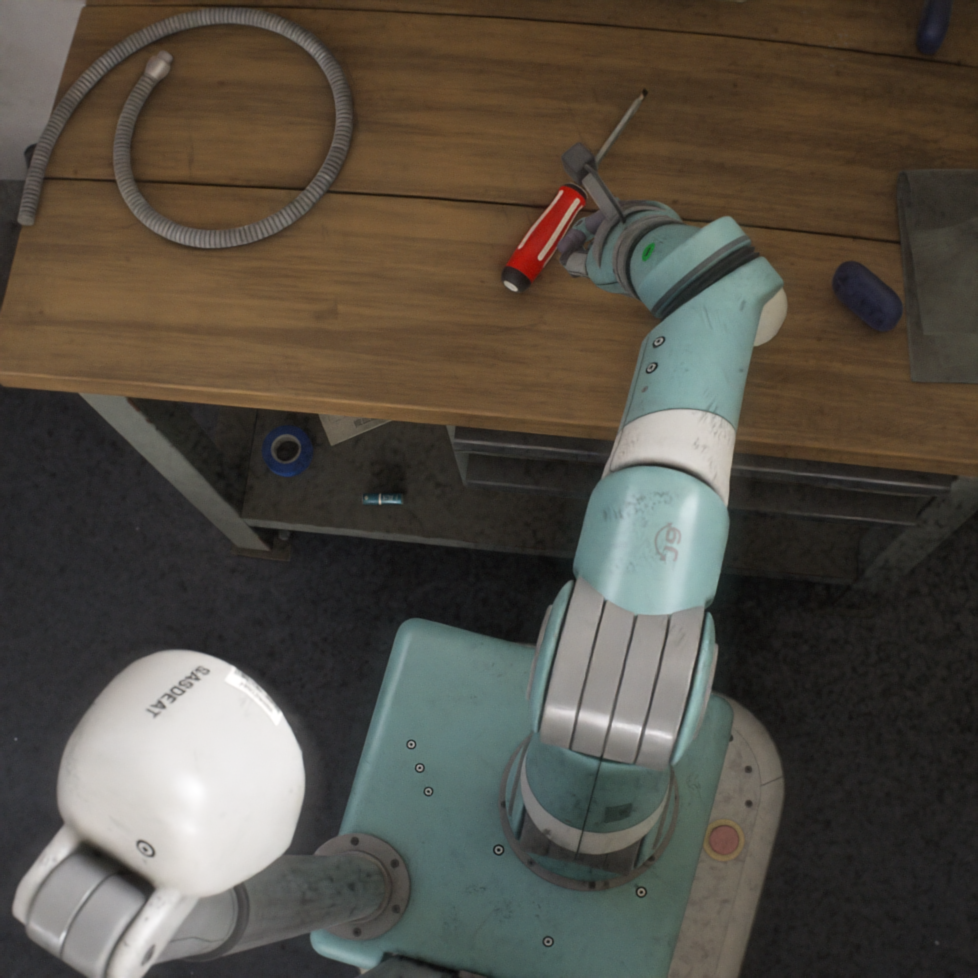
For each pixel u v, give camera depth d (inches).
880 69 45.47
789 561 65.20
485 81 45.91
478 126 45.46
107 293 44.55
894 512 50.18
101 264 44.84
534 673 26.84
